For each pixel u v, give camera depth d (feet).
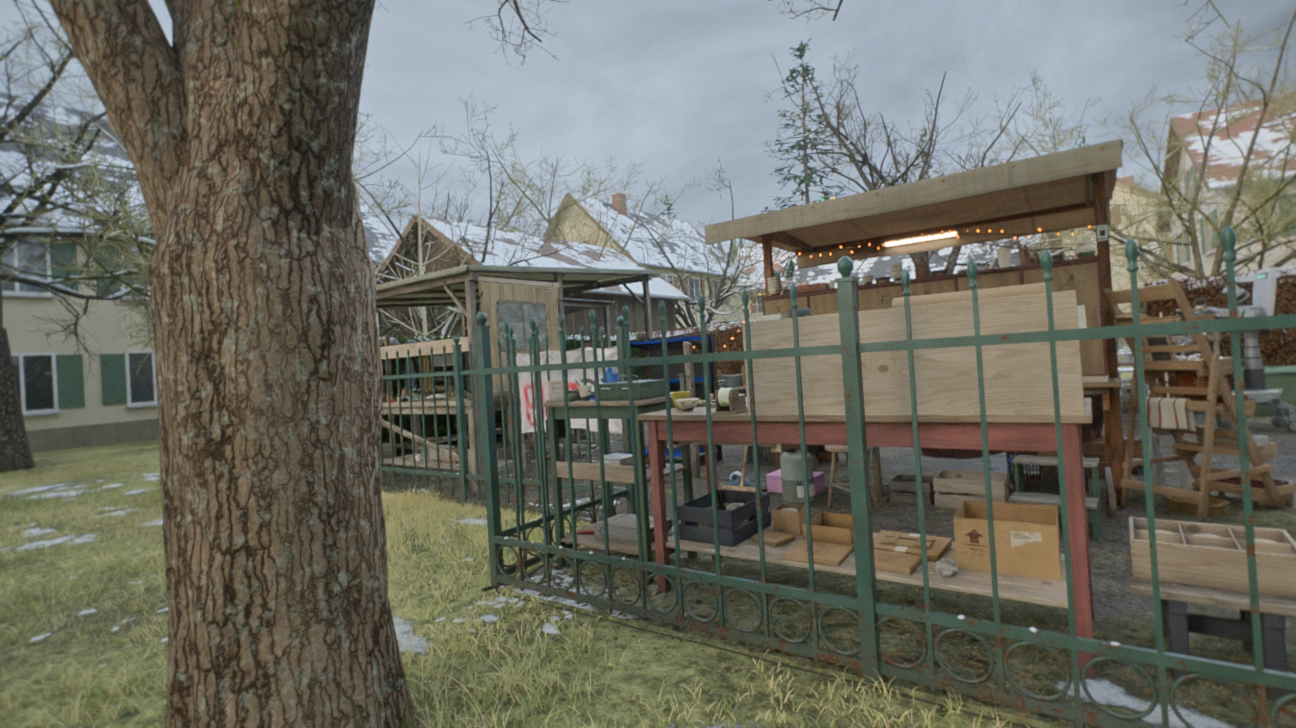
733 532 9.173
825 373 7.858
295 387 5.245
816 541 8.978
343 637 5.526
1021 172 11.456
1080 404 6.305
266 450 5.124
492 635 8.379
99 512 18.942
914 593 8.933
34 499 20.721
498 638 7.819
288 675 5.204
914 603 8.594
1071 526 6.453
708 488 10.993
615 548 10.344
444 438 27.666
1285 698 4.794
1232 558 6.112
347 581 5.580
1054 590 6.929
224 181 5.207
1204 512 11.132
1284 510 11.725
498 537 10.159
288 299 5.199
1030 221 16.479
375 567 5.877
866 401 7.566
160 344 5.158
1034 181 11.335
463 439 16.627
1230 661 6.567
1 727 6.821
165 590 11.089
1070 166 11.005
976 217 16.566
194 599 5.082
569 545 11.805
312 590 5.320
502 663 7.216
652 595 9.496
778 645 7.277
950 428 7.143
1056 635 5.652
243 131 5.167
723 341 39.855
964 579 7.381
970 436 7.024
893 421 7.390
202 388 5.057
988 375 6.784
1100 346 12.186
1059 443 5.602
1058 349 6.401
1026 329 6.562
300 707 5.219
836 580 9.630
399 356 19.185
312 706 5.265
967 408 6.915
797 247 18.772
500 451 27.372
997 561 7.509
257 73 5.102
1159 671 5.233
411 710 6.115
